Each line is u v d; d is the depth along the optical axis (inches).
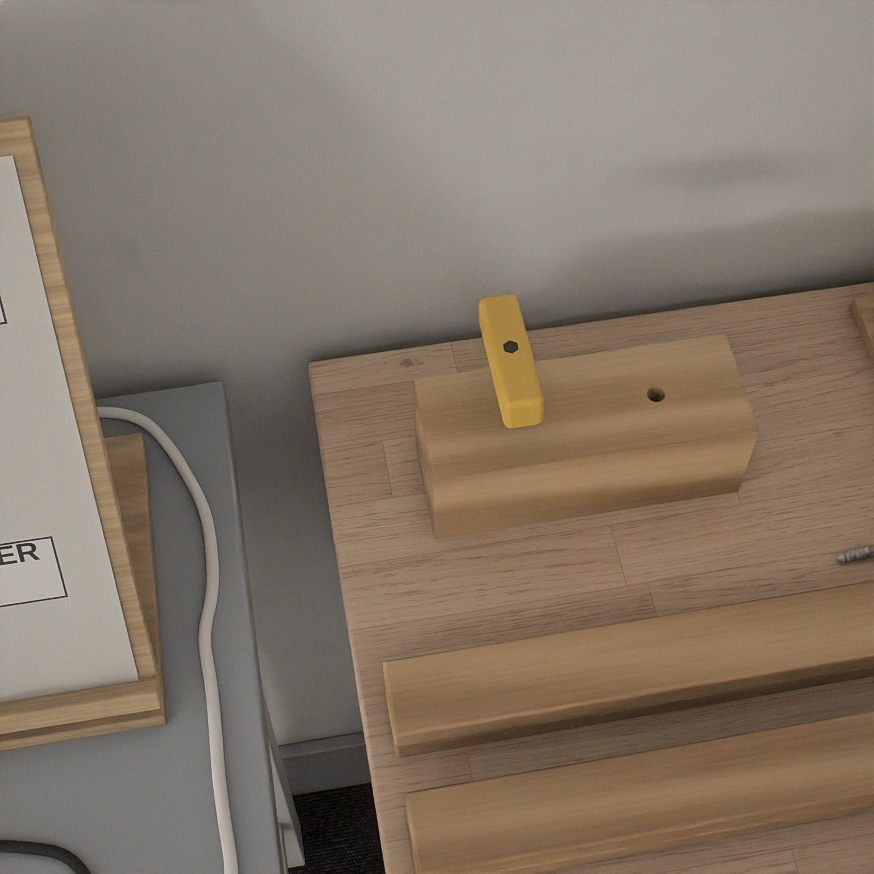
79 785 30.27
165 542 33.45
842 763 29.07
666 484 33.23
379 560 33.20
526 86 30.59
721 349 33.08
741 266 37.48
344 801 64.54
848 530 33.62
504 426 31.92
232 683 31.54
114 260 32.95
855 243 37.51
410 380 35.95
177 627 32.27
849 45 31.23
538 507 33.07
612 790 28.77
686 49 30.48
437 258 34.99
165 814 29.94
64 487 27.86
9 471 27.50
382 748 30.73
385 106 30.36
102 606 29.35
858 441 34.97
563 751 30.69
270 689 55.52
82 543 28.55
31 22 26.85
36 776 30.37
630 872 29.28
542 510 33.23
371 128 30.84
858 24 30.73
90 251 32.55
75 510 28.15
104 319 34.69
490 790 28.78
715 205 35.14
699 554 33.28
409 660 30.31
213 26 27.72
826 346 36.53
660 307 38.41
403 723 29.55
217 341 36.24
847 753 29.19
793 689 31.30
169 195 31.47
